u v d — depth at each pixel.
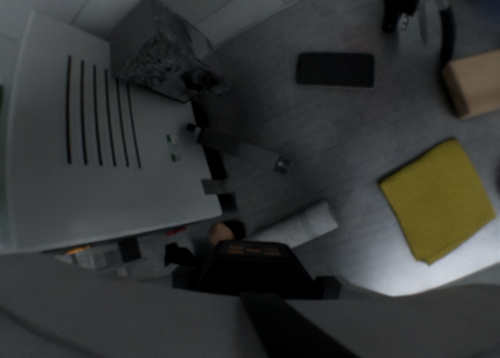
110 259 0.661
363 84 0.345
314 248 0.384
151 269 0.566
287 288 0.096
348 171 0.363
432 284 0.288
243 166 0.450
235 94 0.463
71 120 0.217
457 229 0.268
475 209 0.256
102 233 0.211
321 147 0.385
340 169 0.369
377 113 0.343
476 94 0.233
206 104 0.496
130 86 0.323
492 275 0.781
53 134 0.192
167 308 0.052
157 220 0.287
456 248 0.269
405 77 0.319
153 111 0.356
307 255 0.389
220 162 0.474
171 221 0.309
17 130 0.156
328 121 0.380
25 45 0.173
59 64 0.214
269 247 0.178
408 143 0.319
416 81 0.311
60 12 0.253
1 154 0.164
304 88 0.400
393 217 0.327
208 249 0.482
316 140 0.389
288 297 0.087
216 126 0.481
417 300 0.056
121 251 0.269
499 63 0.209
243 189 0.448
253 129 0.443
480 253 0.254
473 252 0.260
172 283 0.097
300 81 0.395
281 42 0.421
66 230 0.177
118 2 0.291
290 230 0.353
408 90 0.318
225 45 0.480
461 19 0.262
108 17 0.310
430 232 0.289
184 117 0.432
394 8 0.260
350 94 0.363
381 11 0.331
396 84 0.327
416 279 0.302
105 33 0.339
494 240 0.243
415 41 0.307
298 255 0.396
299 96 0.404
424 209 0.296
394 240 0.324
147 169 0.304
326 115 0.381
